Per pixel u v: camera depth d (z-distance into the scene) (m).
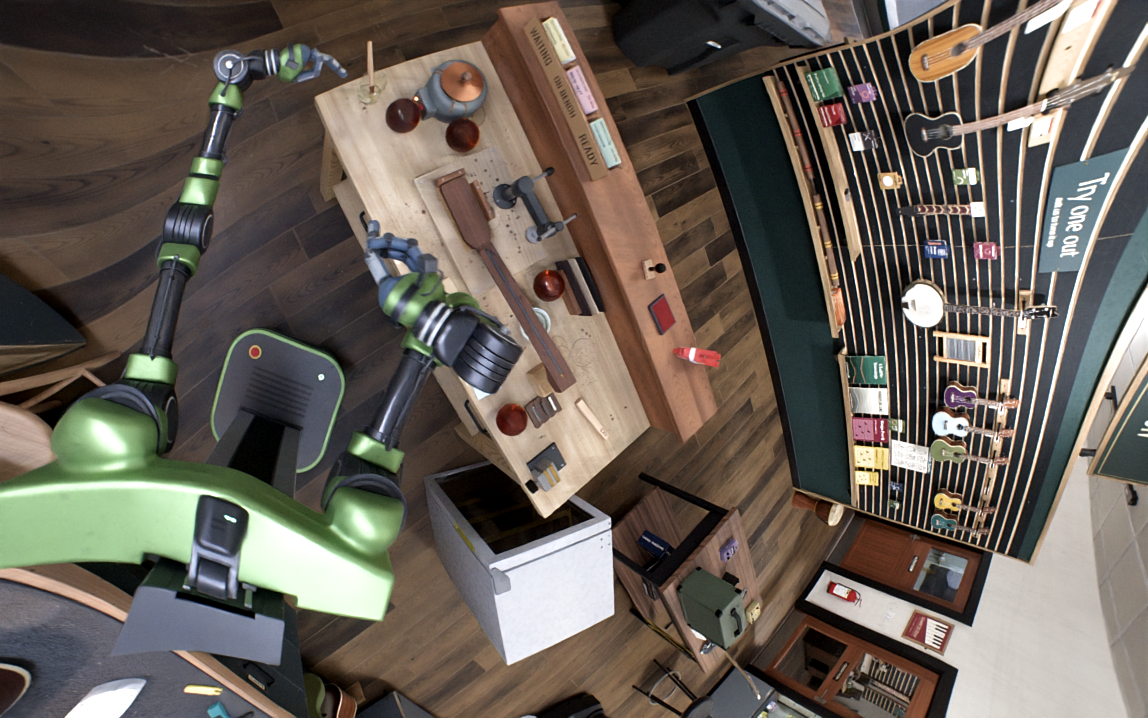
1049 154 1.223
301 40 1.351
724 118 2.502
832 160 1.982
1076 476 3.616
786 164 2.371
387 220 0.974
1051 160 1.227
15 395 1.012
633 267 1.163
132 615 0.354
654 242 1.195
